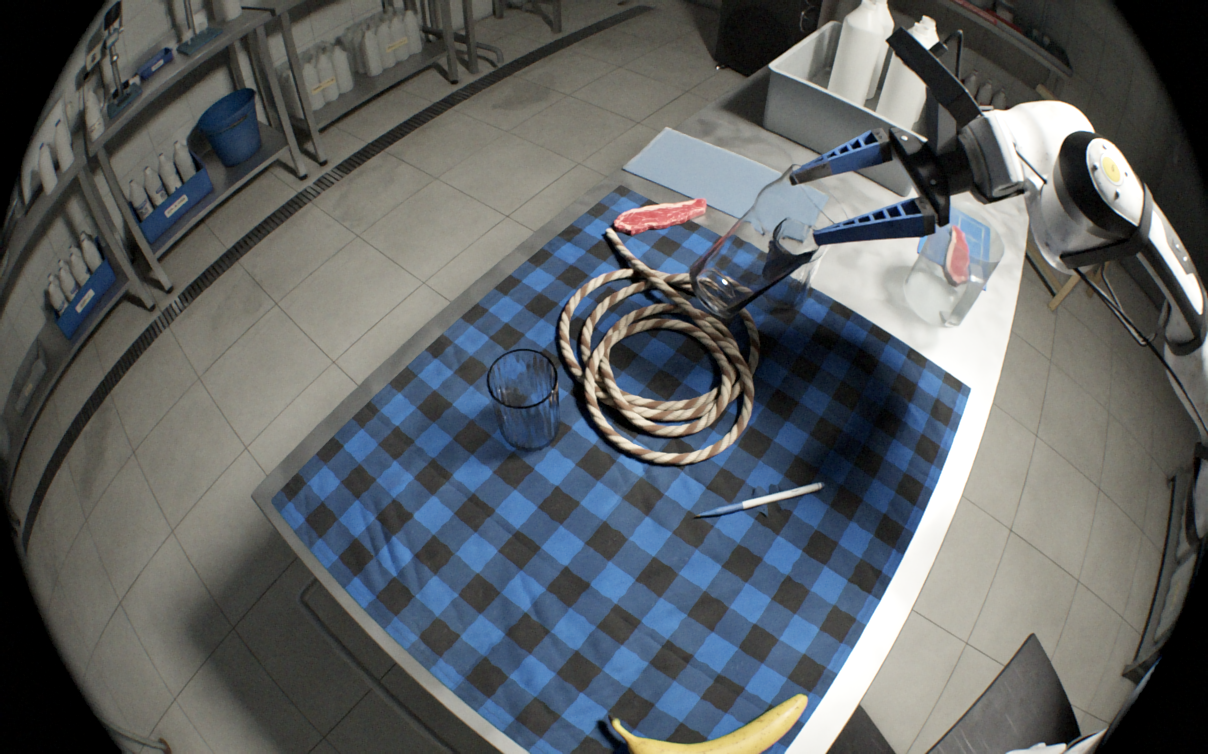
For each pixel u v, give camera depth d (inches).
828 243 19.48
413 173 87.31
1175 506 49.07
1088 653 43.93
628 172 34.53
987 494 58.38
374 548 21.49
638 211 31.84
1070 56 73.15
